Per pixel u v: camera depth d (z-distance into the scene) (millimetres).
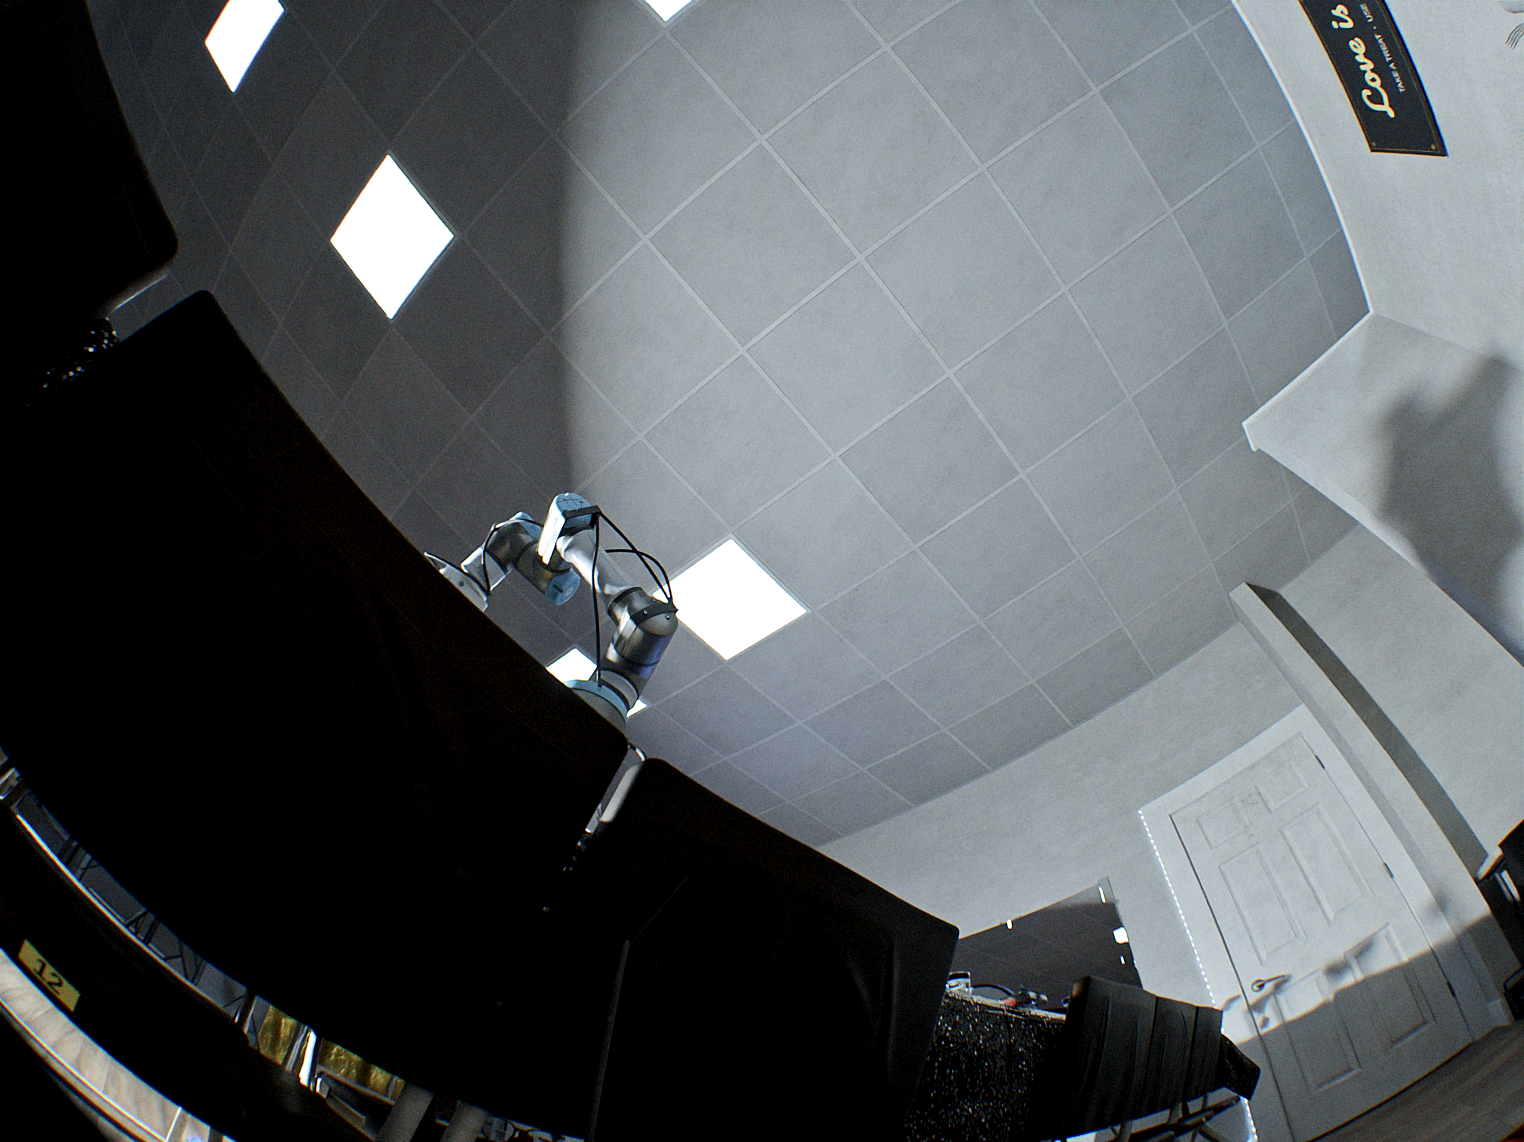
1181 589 3003
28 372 139
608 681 748
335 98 1949
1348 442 1431
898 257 2341
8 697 77
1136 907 2212
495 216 2237
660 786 384
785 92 2085
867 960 417
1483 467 981
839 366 2516
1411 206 1165
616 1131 204
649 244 2310
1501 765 1278
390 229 2214
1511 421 958
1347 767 1959
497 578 872
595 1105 185
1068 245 2312
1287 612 2899
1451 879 1031
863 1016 380
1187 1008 874
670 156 2174
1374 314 1644
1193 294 2377
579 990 260
